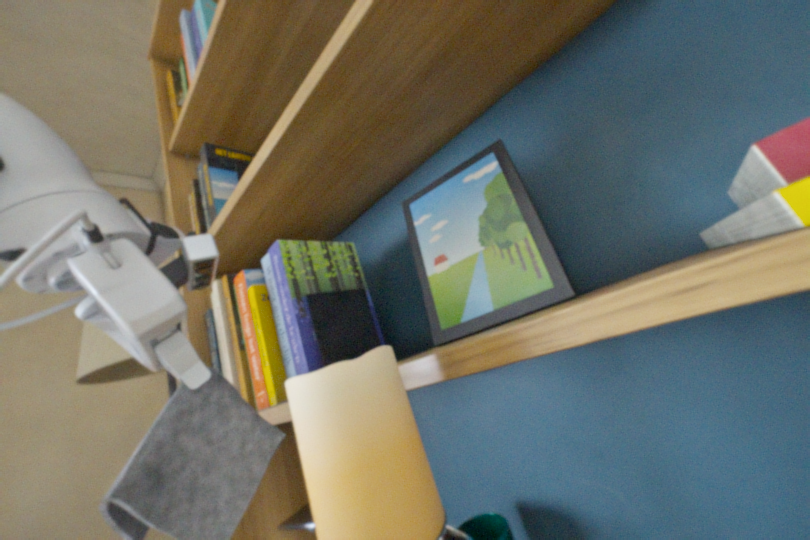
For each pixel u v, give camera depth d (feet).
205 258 0.954
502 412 1.545
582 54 1.311
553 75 1.385
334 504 0.489
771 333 0.980
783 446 0.969
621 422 1.227
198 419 0.890
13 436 3.929
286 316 1.438
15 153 0.814
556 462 1.383
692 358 1.094
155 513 0.759
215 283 1.908
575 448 1.333
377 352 0.588
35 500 3.845
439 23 1.060
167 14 2.482
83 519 4.031
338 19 1.963
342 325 1.521
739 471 1.028
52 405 4.238
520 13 1.130
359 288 1.733
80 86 4.301
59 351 4.480
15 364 4.173
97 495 4.184
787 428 0.963
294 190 1.666
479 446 1.627
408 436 0.556
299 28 1.934
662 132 1.143
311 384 0.537
